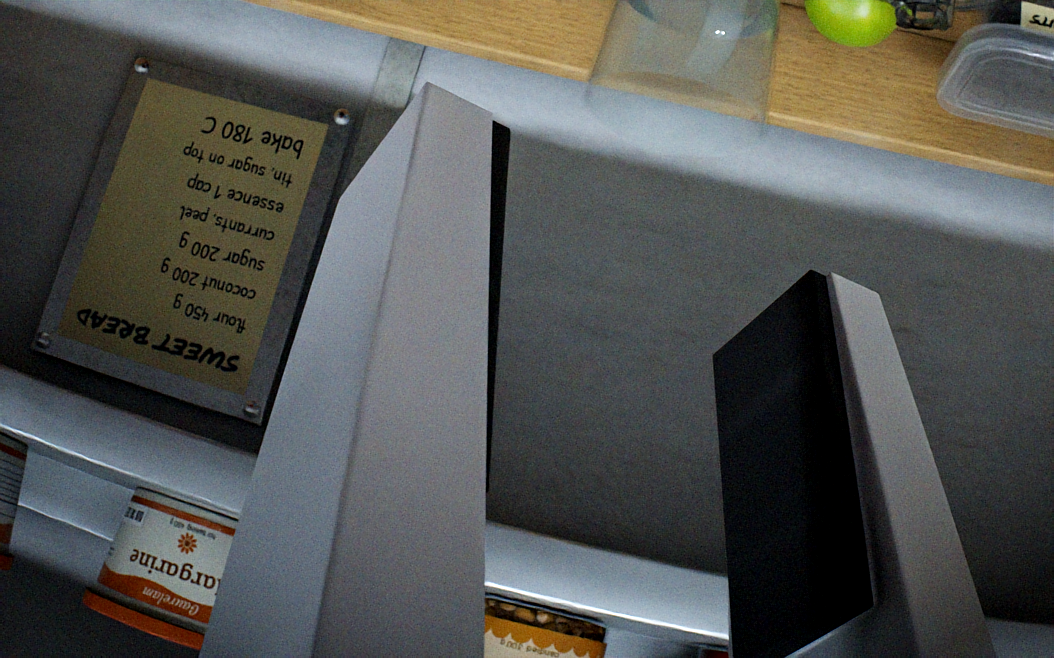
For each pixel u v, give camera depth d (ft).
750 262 3.019
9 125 3.123
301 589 0.200
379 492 0.212
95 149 3.102
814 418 0.319
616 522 2.726
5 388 1.950
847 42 2.800
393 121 3.155
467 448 0.232
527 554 1.868
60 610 2.564
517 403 2.850
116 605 1.964
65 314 2.872
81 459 1.910
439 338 0.251
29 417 1.930
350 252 0.295
